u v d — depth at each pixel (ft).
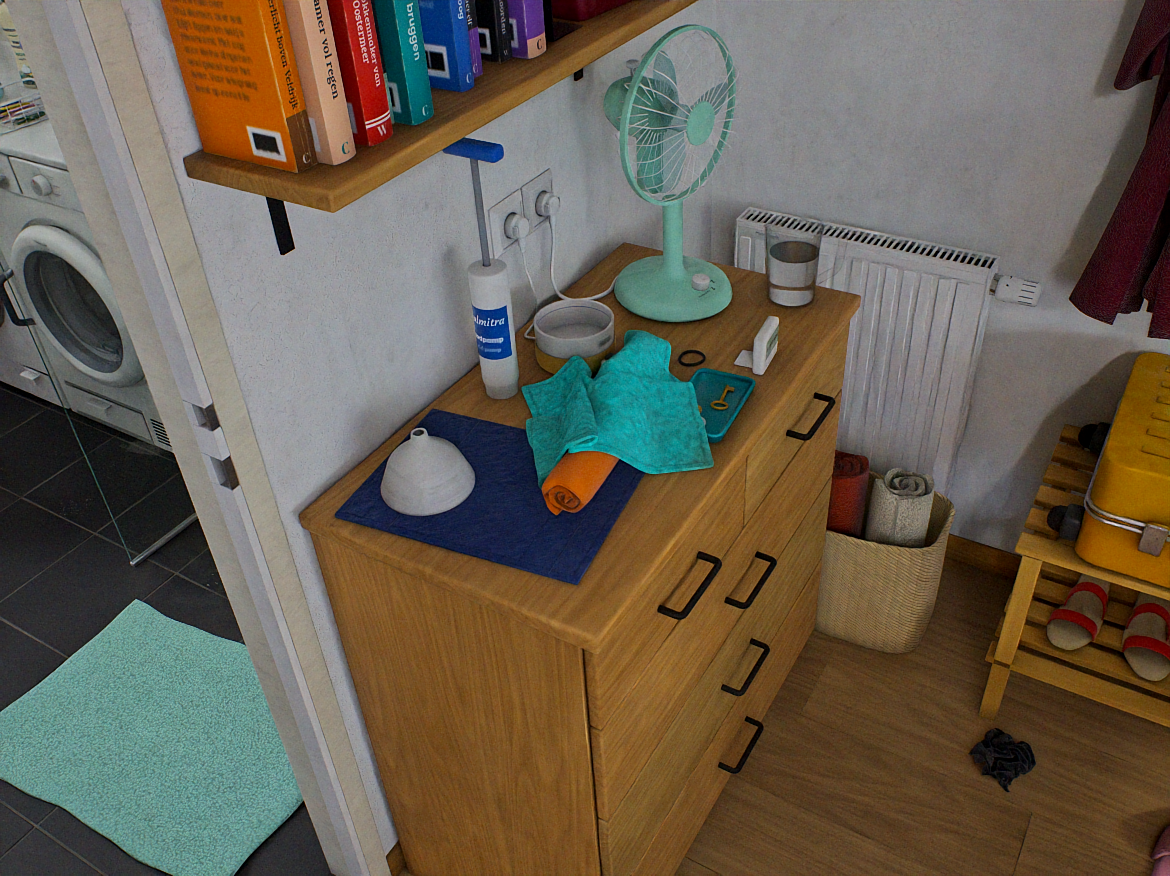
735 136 6.870
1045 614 6.624
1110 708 6.699
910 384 6.816
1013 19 5.621
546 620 3.799
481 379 5.070
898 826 6.120
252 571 4.298
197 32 3.148
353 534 4.221
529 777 4.595
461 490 4.309
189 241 3.500
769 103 6.618
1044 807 6.168
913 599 6.795
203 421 3.868
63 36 3.002
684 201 6.855
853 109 6.355
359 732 5.306
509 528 4.180
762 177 6.932
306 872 6.083
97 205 3.475
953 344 6.494
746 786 6.385
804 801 6.282
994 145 6.035
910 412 6.945
